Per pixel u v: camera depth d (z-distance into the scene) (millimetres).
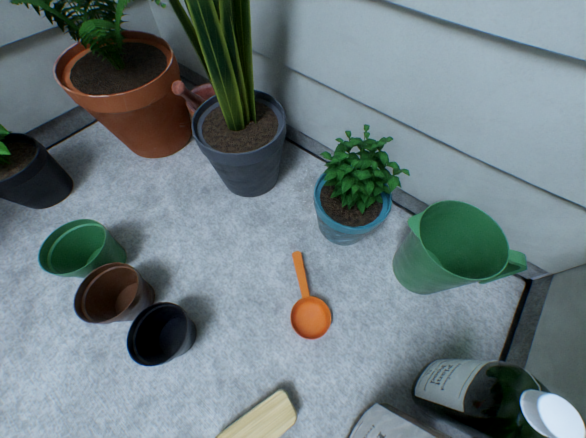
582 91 324
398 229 635
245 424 420
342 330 526
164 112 625
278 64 598
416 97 444
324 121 626
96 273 493
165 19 751
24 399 474
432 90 421
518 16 308
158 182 699
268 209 660
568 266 490
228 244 614
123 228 633
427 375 452
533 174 413
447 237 544
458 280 413
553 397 267
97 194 680
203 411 462
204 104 570
